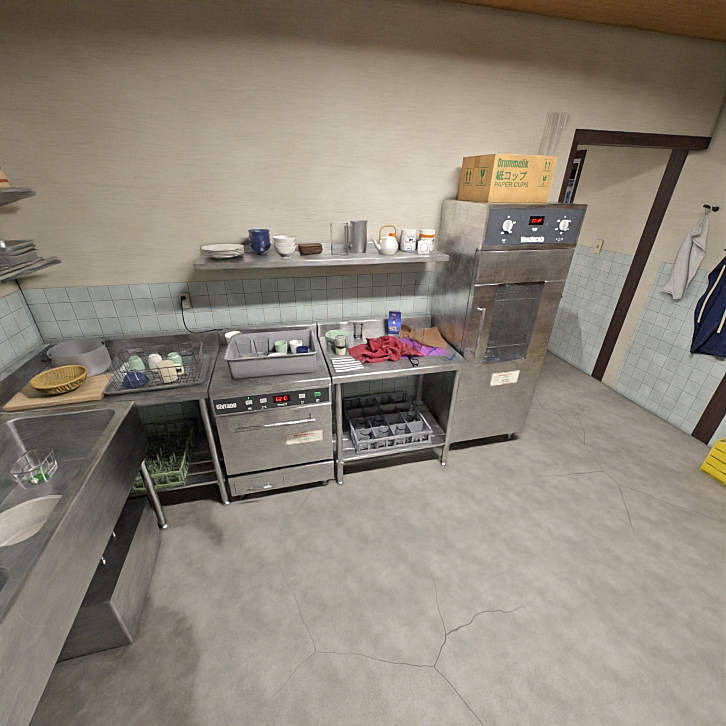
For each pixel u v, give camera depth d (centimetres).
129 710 125.5
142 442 164.0
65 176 165.7
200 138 171.8
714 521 201.0
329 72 172.6
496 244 180.8
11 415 148.0
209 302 207.1
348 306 229.8
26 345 181.1
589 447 256.4
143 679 133.4
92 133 161.2
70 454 158.0
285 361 178.9
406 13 169.7
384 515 201.0
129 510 165.3
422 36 175.3
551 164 182.3
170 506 204.2
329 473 212.0
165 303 201.4
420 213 214.6
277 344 202.3
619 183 305.3
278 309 219.2
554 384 337.2
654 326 288.3
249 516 199.0
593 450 253.6
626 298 308.9
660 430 275.8
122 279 190.9
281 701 128.4
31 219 169.7
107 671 135.4
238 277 205.2
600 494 217.3
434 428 241.3
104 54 150.8
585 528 195.5
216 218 188.9
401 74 180.3
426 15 172.0
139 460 158.8
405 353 203.0
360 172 196.1
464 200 200.1
